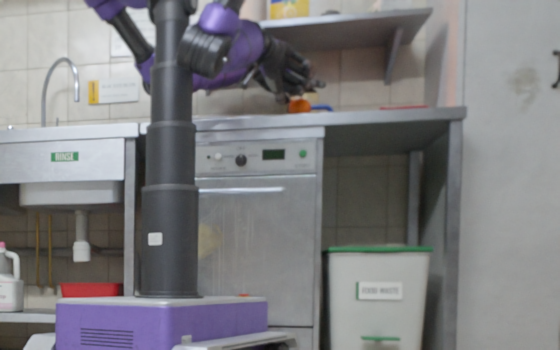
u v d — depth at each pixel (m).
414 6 2.805
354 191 2.893
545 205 2.326
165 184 1.935
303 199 2.338
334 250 2.391
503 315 2.372
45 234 3.236
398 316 2.367
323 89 2.905
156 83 1.964
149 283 1.977
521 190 2.341
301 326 2.438
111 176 2.498
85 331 1.816
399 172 2.847
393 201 2.858
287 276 2.363
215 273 2.422
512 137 2.341
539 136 2.321
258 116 2.419
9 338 3.304
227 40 1.752
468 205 2.383
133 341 1.724
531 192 2.334
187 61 1.785
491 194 2.364
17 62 3.231
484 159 2.365
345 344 2.418
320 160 2.340
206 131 2.411
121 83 3.108
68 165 2.535
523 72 2.324
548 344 2.342
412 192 2.767
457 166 2.230
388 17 2.523
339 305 2.411
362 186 2.885
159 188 1.941
